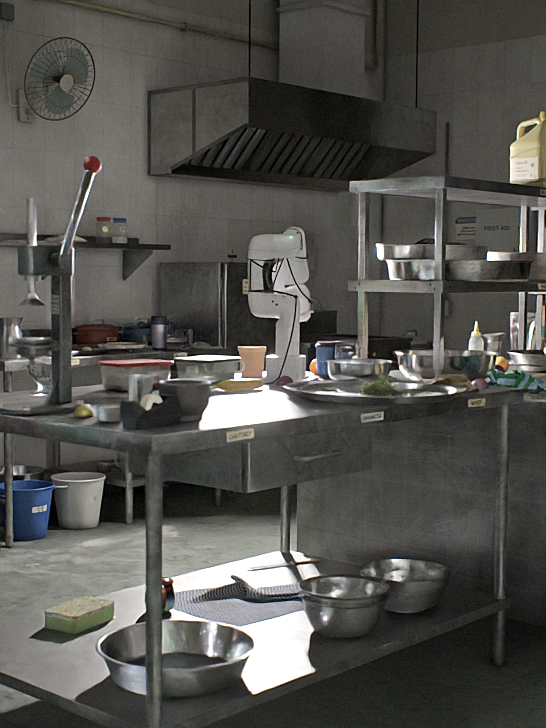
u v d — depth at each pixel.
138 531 5.788
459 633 4.177
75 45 6.375
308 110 6.605
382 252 4.423
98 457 6.652
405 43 8.272
